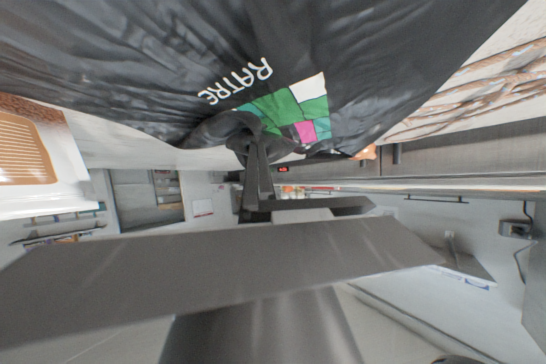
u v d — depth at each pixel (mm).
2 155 115
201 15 67
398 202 1035
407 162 424
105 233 2125
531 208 661
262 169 60
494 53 96
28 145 125
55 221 1797
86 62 88
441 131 273
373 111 152
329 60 95
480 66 102
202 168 818
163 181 4518
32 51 80
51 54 82
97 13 64
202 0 61
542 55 100
